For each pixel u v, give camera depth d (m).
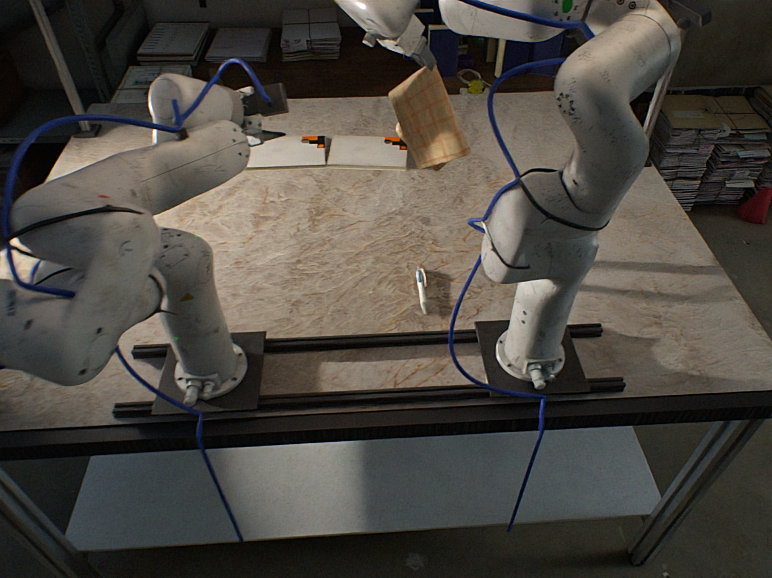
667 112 2.682
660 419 1.086
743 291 2.523
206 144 0.761
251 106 0.923
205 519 1.575
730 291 1.268
